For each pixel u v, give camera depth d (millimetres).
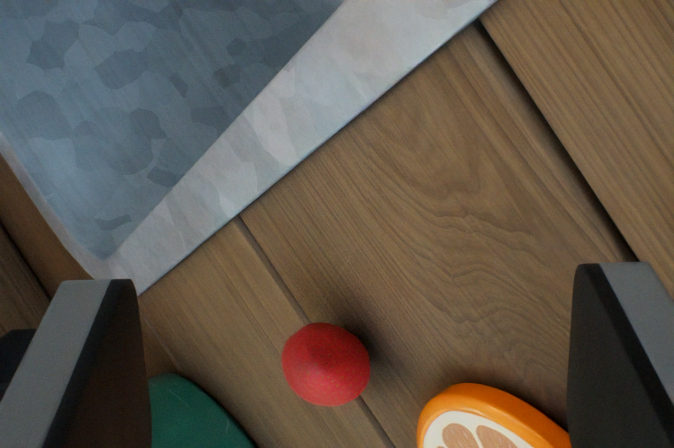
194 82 492
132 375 110
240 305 355
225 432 416
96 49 480
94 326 100
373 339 292
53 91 470
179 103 488
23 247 549
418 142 226
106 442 97
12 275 553
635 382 90
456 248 236
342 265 283
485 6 185
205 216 329
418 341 273
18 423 86
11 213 531
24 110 465
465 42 198
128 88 482
